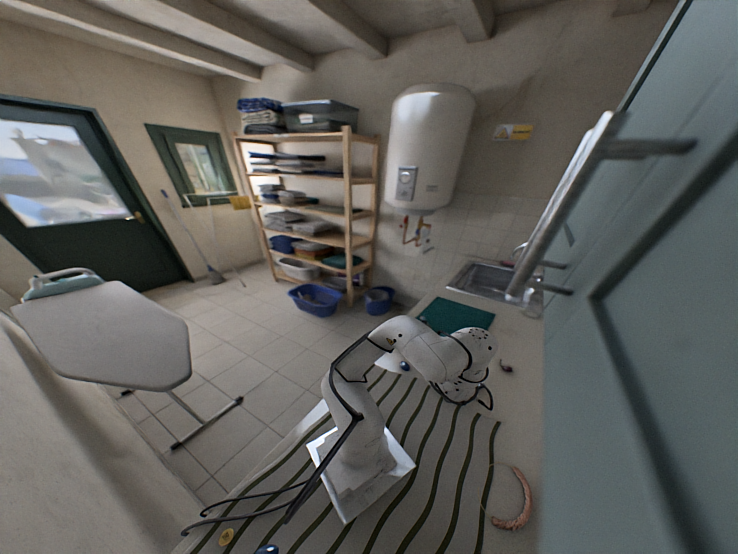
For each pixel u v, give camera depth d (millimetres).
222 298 2551
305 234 2258
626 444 76
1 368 660
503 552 420
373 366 799
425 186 1361
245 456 1193
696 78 157
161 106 2029
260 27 1342
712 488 57
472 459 553
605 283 150
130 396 1466
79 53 1611
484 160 1503
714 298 80
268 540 422
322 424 613
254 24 1316
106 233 2176
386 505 472
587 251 203
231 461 1171
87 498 467
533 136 1328
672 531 54
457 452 566
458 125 1192
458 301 1221
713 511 55
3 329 972
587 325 139
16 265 1752
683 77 205
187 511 815
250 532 429
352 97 1685
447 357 360
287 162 1872
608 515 70
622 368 100
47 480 425
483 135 1436
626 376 97
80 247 2088
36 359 969
